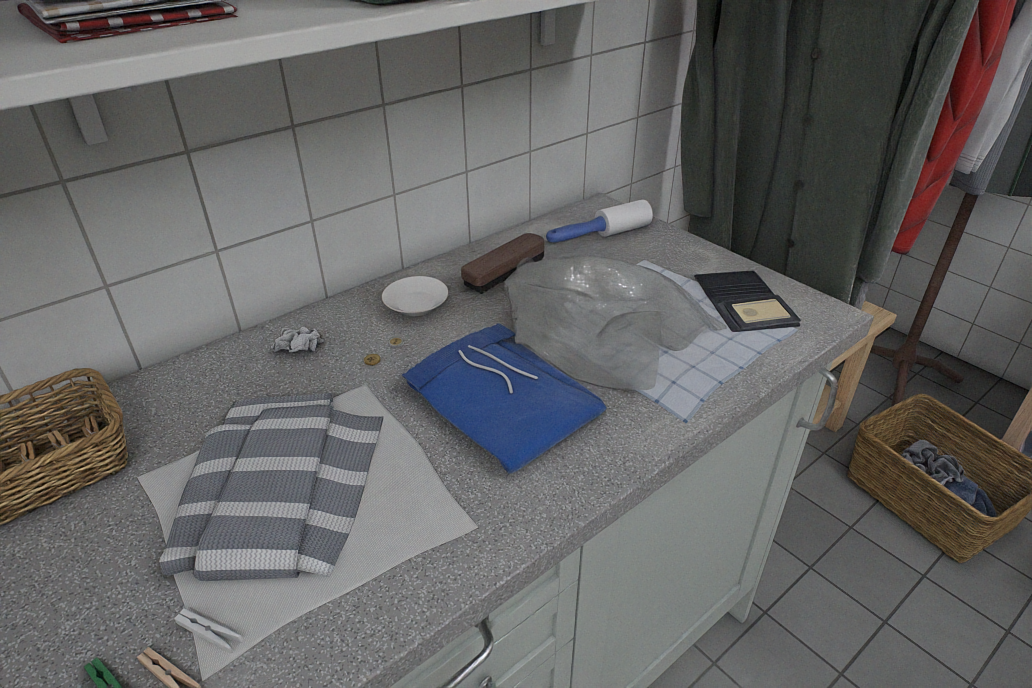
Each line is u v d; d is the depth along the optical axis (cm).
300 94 98.8
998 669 158.5
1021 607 171.1
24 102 51.8
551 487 83.3
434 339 107.5
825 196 127.7
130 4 59.7
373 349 105.5
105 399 86.2
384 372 101.0
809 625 167.4
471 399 91.3
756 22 128.7
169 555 71.6
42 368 93.2
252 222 102.9
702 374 100.3
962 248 235.8
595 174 147.3
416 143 115.0
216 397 96.7
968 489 192.2
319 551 74.0
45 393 87.9
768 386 98.2
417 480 84.1
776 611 170.5
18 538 77.6
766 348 105.2
